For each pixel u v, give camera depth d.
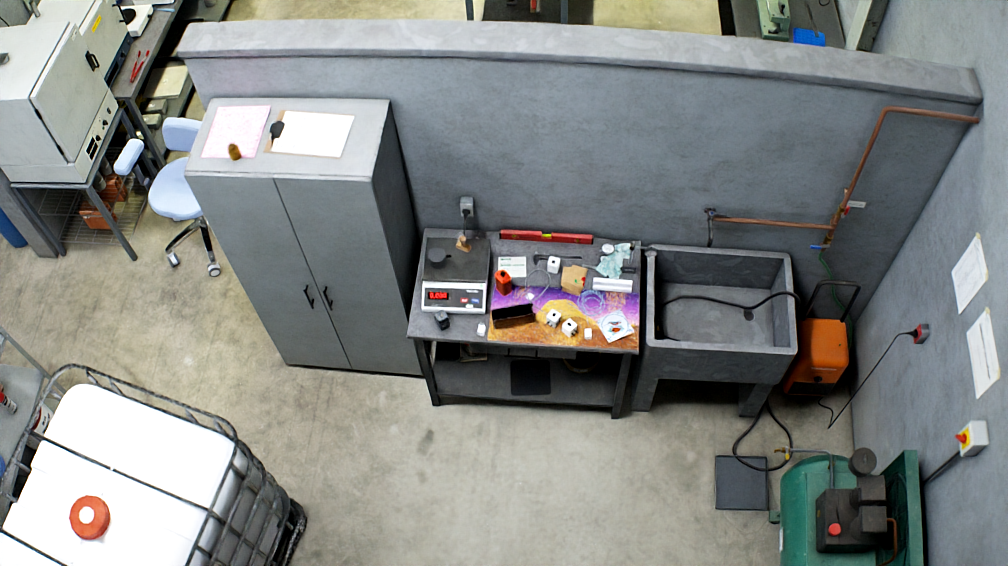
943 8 3.406
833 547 3.493
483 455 4.590
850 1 4.850
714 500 4.389
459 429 4.674
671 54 3.166
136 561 3.192
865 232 3.924
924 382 3.570
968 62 3.167
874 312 4.352
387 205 3.615
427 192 4.046
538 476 4.515
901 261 3.981
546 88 3.370
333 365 4.800
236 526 3.620
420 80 3.401
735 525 4.309
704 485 4.436
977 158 3.105
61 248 5.338
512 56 3.221
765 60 3.140
